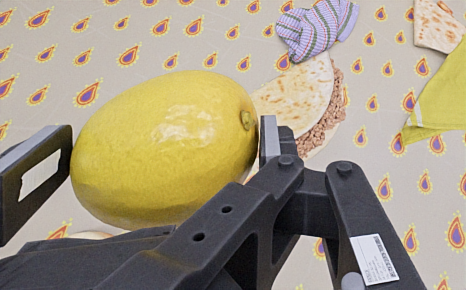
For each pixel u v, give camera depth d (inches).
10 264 2.66
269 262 3.47
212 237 2.75
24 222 4.13
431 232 15.92
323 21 21.28
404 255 2.91
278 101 18.17
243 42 20.79
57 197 14.69
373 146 18.01
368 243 3.01
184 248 2.63
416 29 22.55
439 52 22.45
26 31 19.19
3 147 15.55
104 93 17.70
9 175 3.85
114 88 17.93
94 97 17.50
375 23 23.19
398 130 18.75
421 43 21.86
